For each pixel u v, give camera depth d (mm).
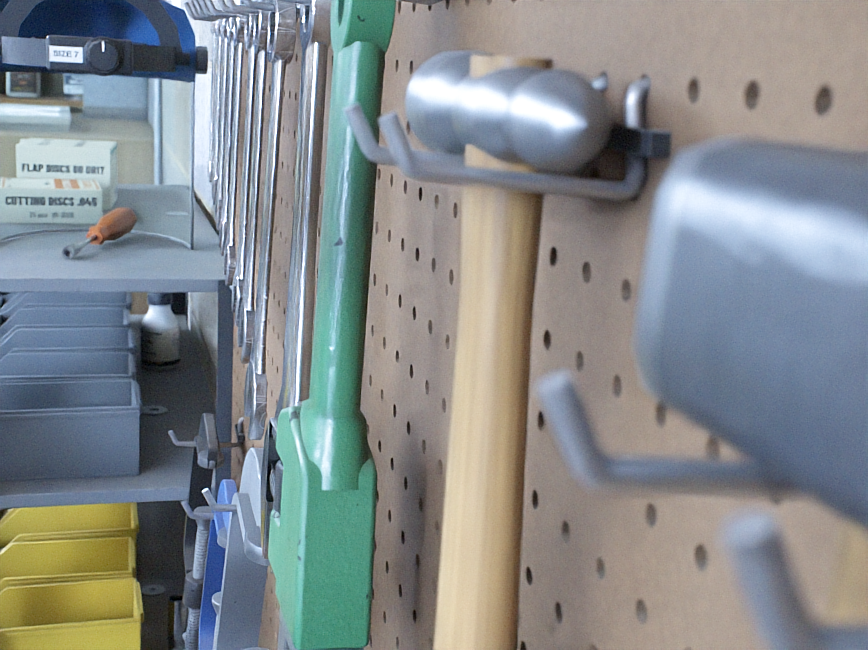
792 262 135
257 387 709
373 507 456
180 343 1827
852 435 123
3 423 1206
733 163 153
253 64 802
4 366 1422
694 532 269
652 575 290
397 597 537
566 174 324
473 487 312
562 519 345
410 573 514
